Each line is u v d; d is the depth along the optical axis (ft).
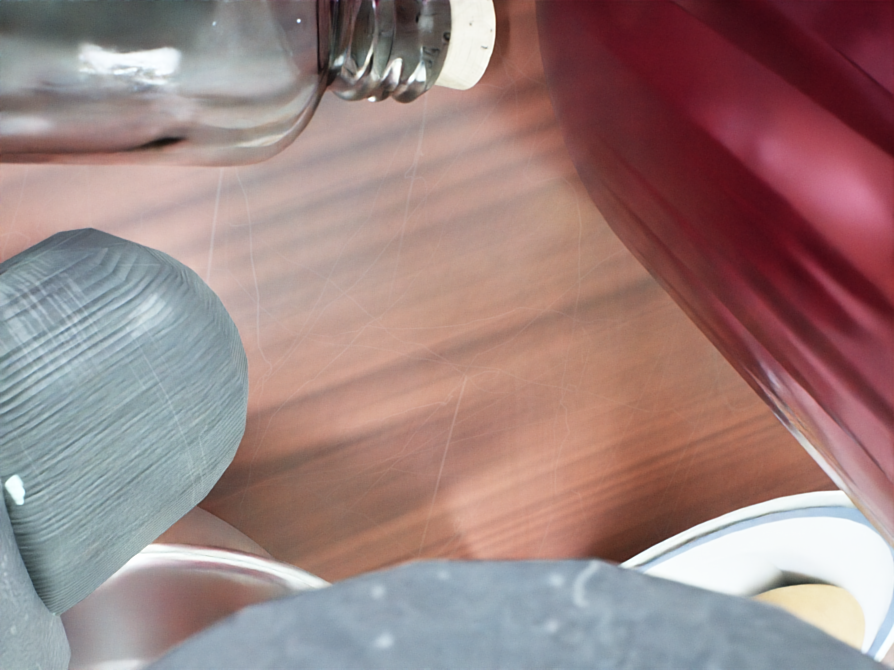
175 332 0.271
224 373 0.284
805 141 0.421
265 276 0.692
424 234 0.718
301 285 0.708
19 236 0.609
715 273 0.533
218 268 0.674
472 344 0.803
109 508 0.259
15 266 0.277
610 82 0.546
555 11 0.572
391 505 0.890
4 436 0.239
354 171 0.665
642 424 0.947
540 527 0.991
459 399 0.837
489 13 0.536
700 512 1.080
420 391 0.815
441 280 0.750
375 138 0.655
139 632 0.566
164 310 0.272
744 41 0.438
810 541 1.097
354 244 0.702
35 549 0.248
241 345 0.300
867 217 0.403
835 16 0.391
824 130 0.410
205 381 0.277
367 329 0.754
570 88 0.595
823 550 1.124
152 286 0.274
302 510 0.853
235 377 0.289
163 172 0.617
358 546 0.910
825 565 1.160
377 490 0.871
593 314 0.831
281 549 0.875
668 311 0.861
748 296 0.509
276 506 0.839
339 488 0.853
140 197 0.622
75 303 0.261
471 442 0.876
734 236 0.494
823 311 0.450
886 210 0.392
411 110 0.651
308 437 0.802
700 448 1.005
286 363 0.747
